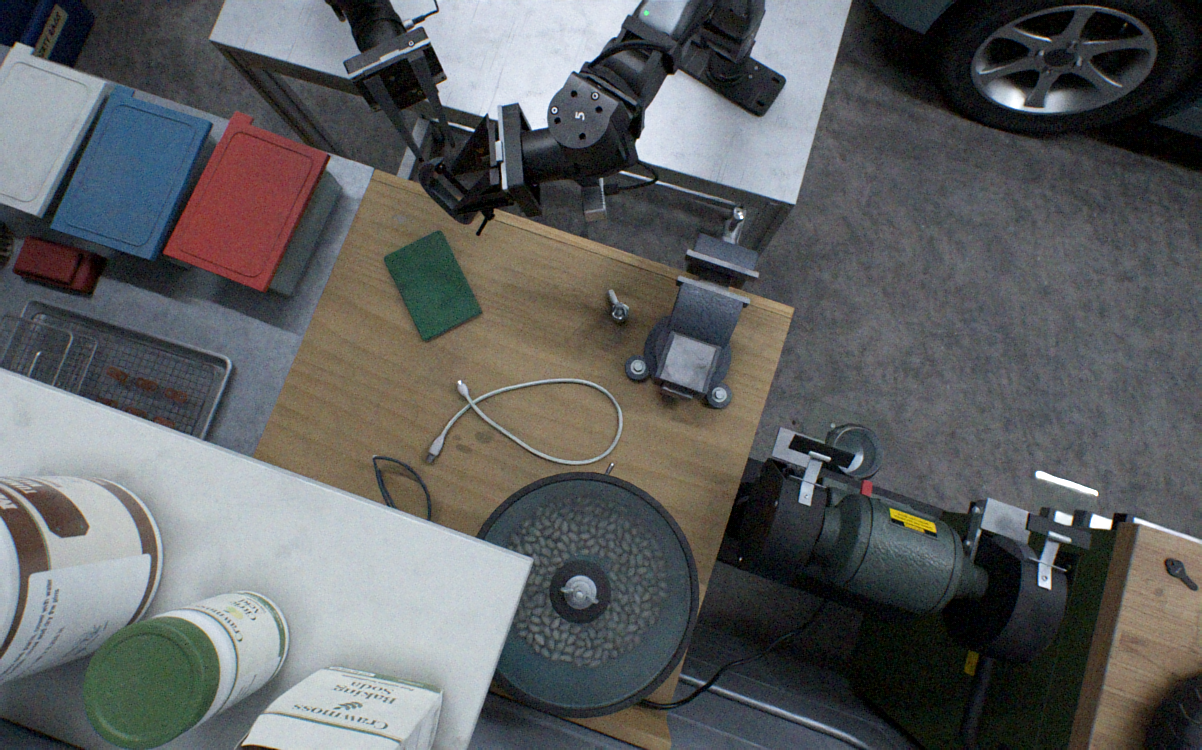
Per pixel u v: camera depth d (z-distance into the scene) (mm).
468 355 972
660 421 957
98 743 464
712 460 949
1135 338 1891
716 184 1009
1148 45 1554
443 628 475
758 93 1014
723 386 952
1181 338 1891
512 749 696
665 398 962
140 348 971
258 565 482
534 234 999
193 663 376
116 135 918
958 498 1826
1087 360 1882
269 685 470
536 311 981
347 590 479
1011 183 1960
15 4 1985
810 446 808
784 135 1015
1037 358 1883
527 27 1042
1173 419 1858
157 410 957
